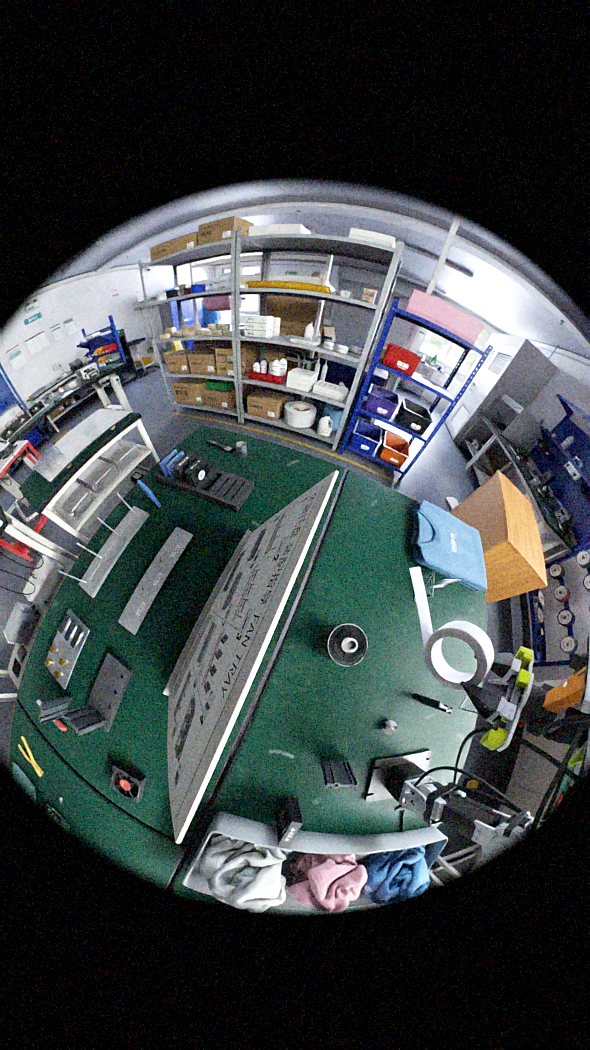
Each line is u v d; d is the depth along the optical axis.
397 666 0.410
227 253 0.623
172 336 1.259
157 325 2.514
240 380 1.538
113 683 0.283
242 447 0.613
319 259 0.724
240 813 0.203
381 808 0.225
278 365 1.416
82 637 0.311
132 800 0.146
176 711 0.210
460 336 0.683
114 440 0.748
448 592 0.524
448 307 0.559
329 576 0.497
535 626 0.955
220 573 0.460
